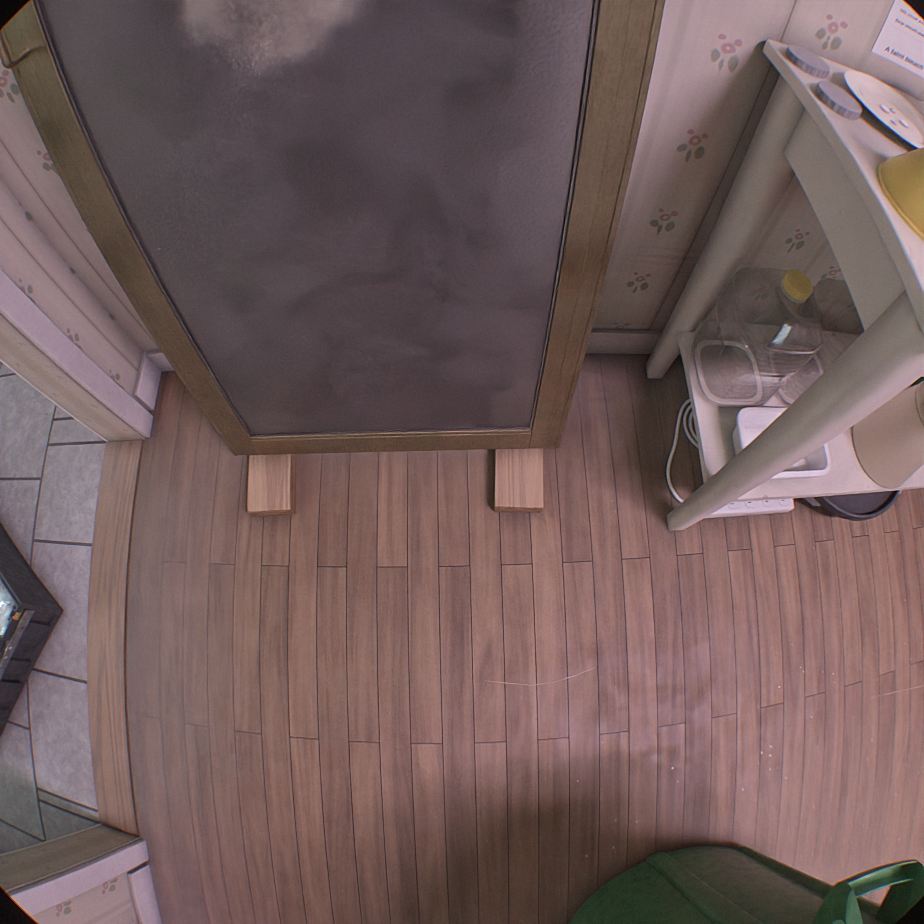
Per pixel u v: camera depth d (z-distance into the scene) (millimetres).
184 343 753
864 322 452
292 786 903
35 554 1039
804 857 814
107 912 610
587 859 854
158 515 1076
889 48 388
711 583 1032
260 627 1006
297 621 1012
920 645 961
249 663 982
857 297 457
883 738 895
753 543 1057
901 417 782
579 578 1040
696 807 881
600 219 589
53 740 894
